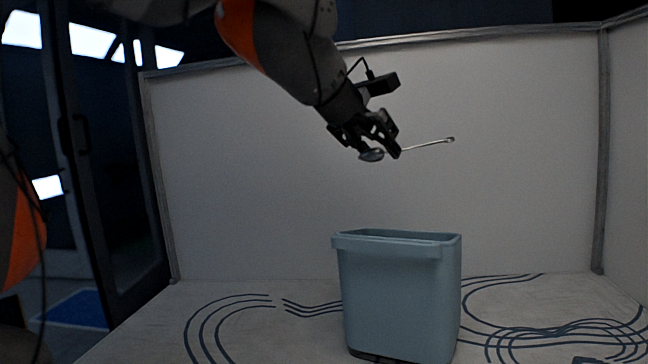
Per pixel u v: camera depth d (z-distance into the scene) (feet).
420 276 1.885
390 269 1.959
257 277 3.532
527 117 2.838
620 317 2.229
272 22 1.410
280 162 3.259
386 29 7.680
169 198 3.522
